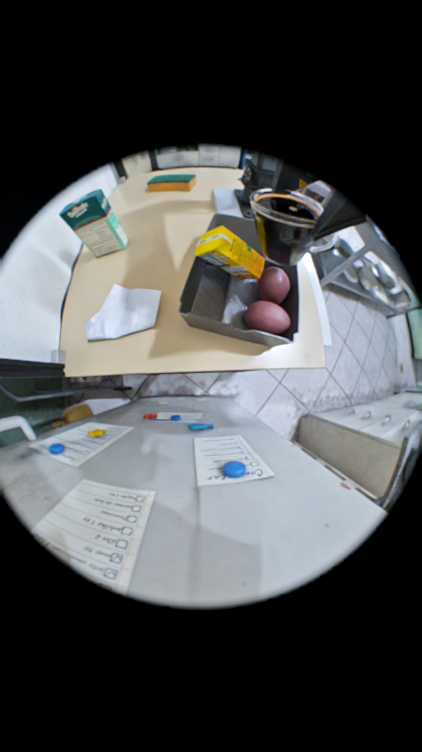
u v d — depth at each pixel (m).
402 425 0.339
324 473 0.147
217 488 0.147
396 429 0.341
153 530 0.085
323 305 0.283
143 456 0.220
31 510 0.051
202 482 0.158
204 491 0.143
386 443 0.313
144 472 0.176
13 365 0.138
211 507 0.117
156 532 0.083
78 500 0.096
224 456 0.222
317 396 1.081
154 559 0.056
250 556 0.058
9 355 0.145
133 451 0.234
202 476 0.171
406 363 1.081
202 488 0.148
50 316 0.244
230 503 0.121
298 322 0.206
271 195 0.090
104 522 0.080
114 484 0.140
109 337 0.271
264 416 1.081
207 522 0.098
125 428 0.347
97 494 0.114
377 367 1.081
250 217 0.256
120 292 0.268
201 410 0.572
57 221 0.152
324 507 0.089
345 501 0.084
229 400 0.854
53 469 0.130
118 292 0.266
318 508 0.090
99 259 0.280
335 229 0.068
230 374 1.081
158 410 0.574
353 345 1.081
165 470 0.185
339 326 1.081
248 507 0.113
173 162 0.866
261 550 0.062
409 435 0.208
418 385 0.698
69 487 0.110
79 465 0.159
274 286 0.213
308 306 0.280
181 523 0.096
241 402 1.081
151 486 0.148
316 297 0.283
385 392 1.081
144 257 0.280
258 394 1.081
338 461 0.599
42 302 0.213
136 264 0.280
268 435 0.317
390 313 1.081
